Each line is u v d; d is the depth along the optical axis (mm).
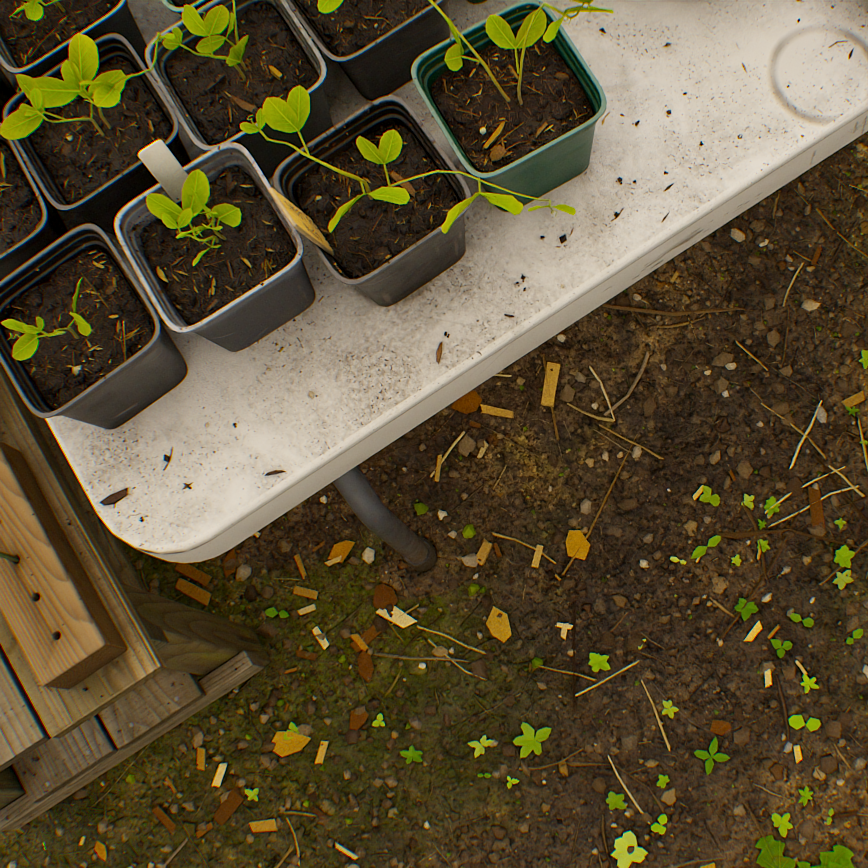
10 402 1144
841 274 1582
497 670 1508
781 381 1559
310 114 809
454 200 771
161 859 1485
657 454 1550
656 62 854
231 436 818
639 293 1597
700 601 1509
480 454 1564
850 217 1598
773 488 1531
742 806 1453
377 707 1508
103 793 1508
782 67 847
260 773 1500
